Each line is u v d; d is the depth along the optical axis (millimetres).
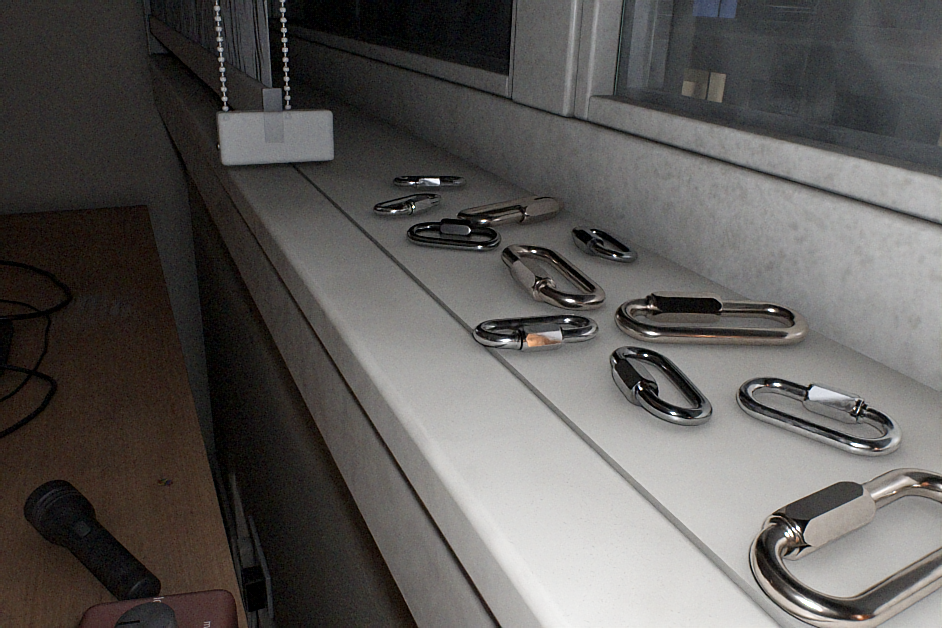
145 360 1016
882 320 327
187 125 918
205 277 1619
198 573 654
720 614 191
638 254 459
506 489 236
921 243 307
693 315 359
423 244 455
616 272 427
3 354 988
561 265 416
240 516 1582
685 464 253
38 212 1631
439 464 250
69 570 651
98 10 1552
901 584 192
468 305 374
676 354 331
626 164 478
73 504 667
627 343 340
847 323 344
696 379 310
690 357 329
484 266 429
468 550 232
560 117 545
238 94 603
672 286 410
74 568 654
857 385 310
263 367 992
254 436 1179
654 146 453
